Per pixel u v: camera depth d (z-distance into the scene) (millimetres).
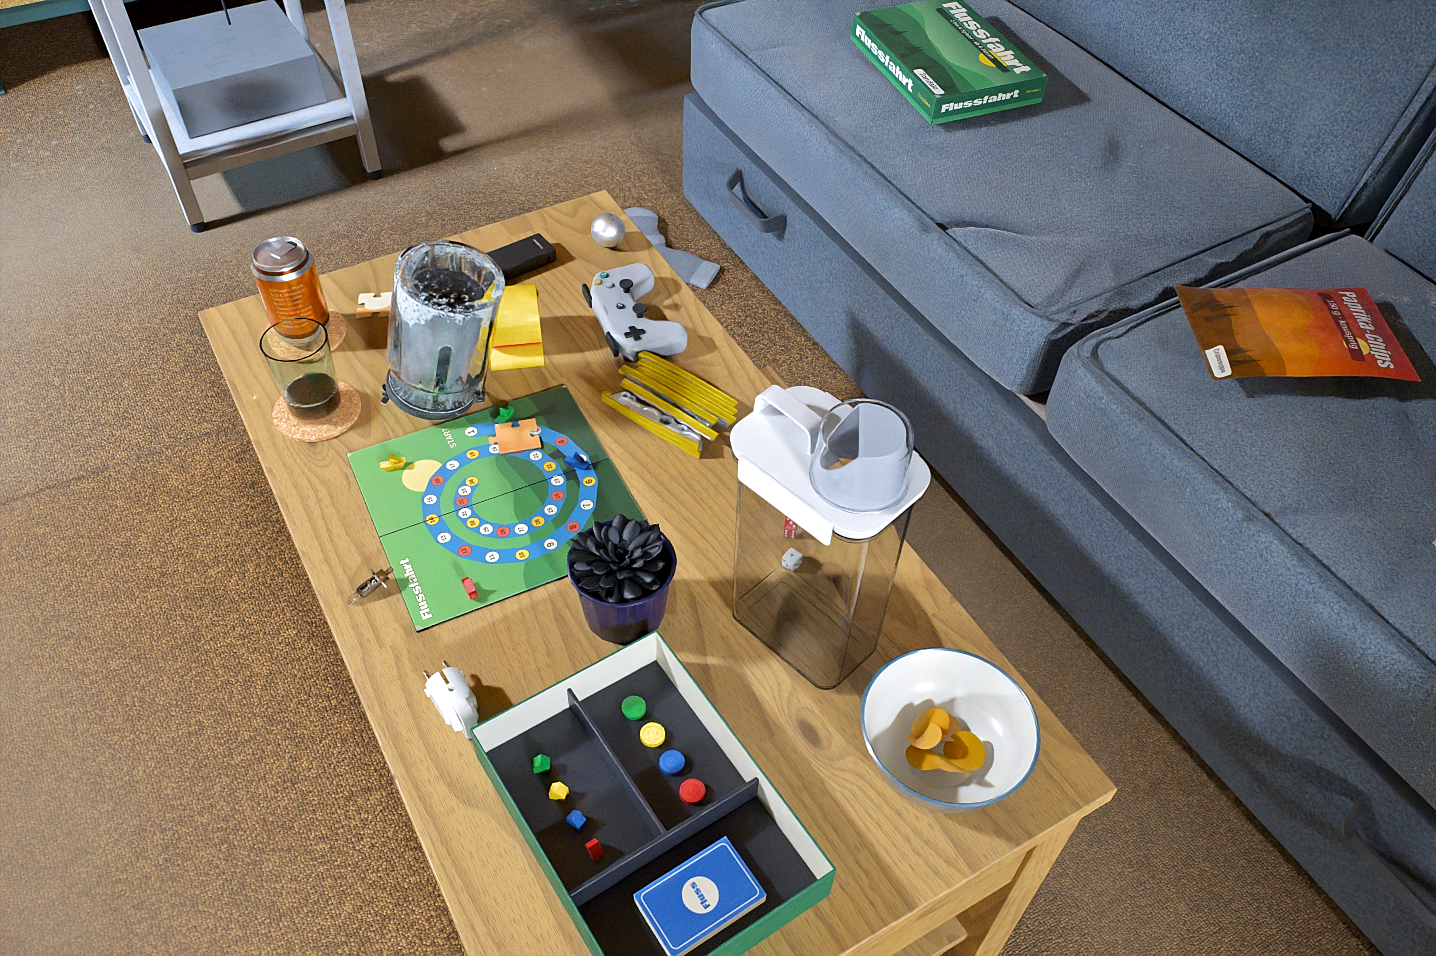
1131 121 1727
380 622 1079
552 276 1423
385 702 1023
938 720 1000
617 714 1017
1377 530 1227
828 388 1937
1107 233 1595
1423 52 1524
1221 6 1735
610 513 1171
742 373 1317
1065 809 973
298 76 2141
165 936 1312
